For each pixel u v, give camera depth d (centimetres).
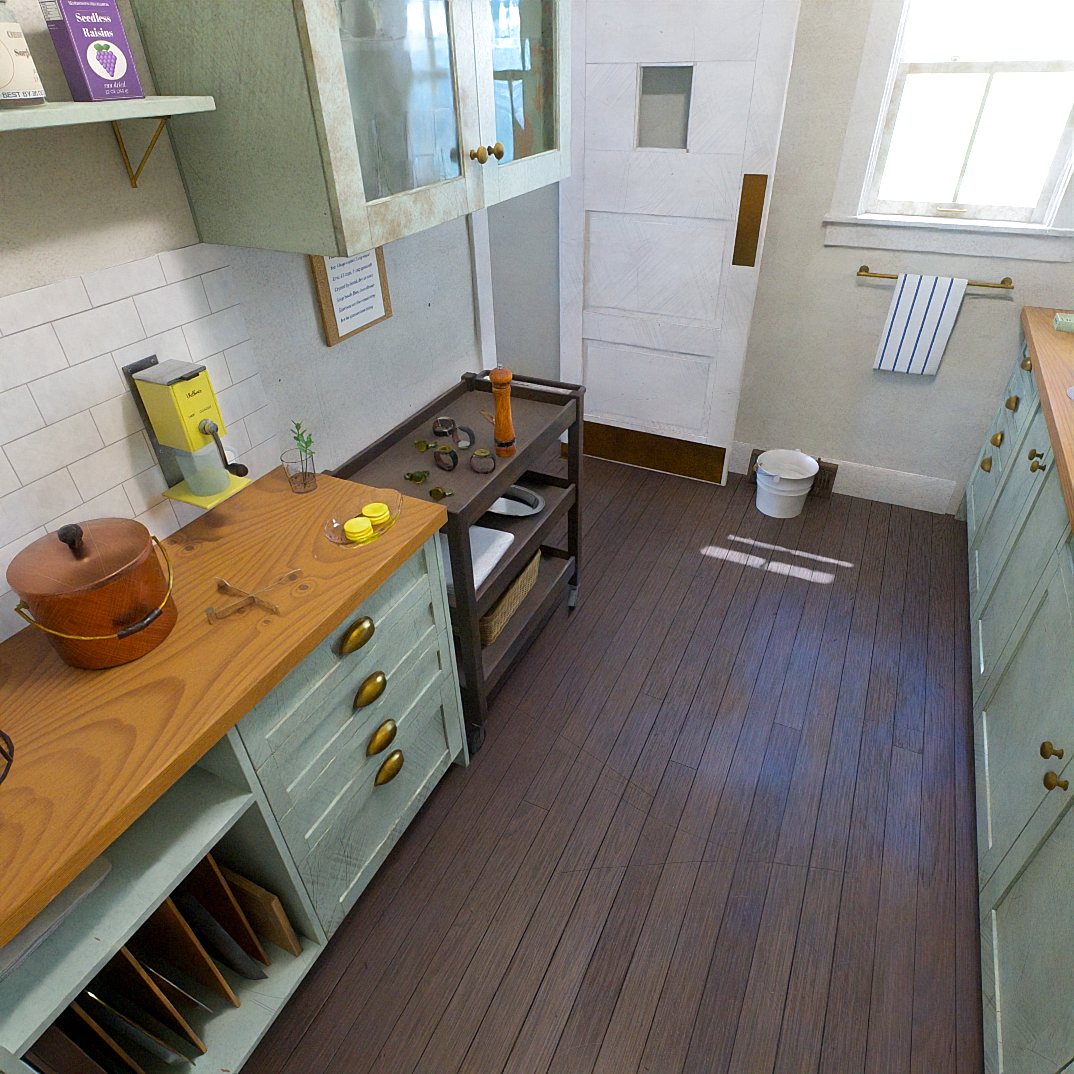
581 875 173.7
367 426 191.9
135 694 106.0
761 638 241.2
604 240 287.5
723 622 248.3
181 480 139.9
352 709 140.6
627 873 173.8
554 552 248.7
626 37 244.9
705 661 232.9
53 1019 91.9
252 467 156.6
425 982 154.5
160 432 127.6
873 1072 139.1
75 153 109.4
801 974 154.0
